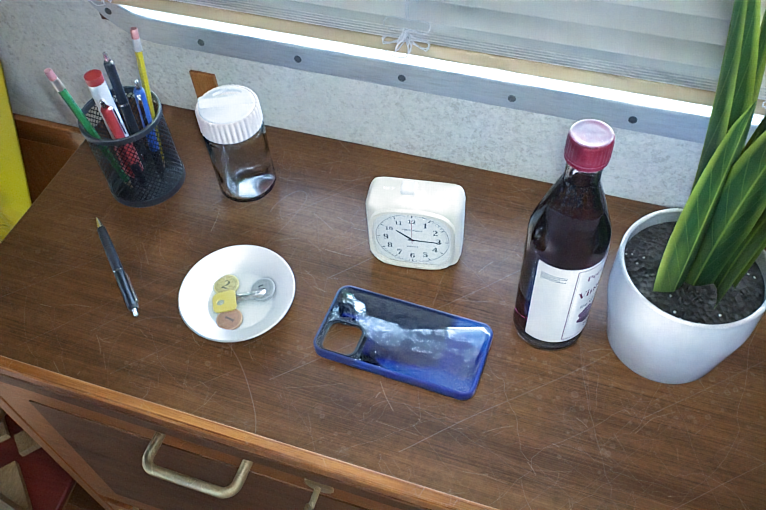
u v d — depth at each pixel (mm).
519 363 655
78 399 656
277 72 796
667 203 761
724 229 513
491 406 631
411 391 643
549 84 698
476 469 598
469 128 769
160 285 725
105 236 754
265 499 748
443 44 633
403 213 660
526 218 757
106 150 725
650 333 576
